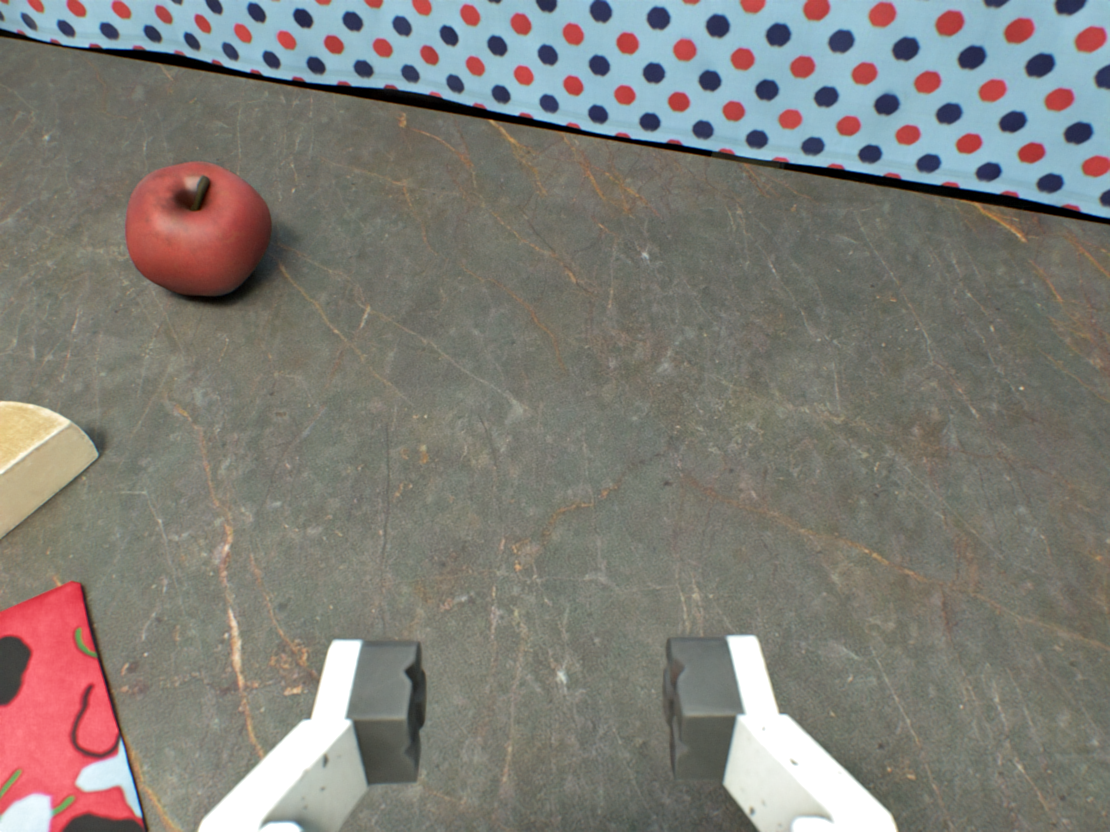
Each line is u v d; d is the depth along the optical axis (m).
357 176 0.502
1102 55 0.403
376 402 0.404
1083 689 0.316
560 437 0.389
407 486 0.376
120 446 0.394
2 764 0.304
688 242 0.461
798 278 0.442
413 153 0.513
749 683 0.133
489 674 0.326
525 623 0.338
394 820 0.297
